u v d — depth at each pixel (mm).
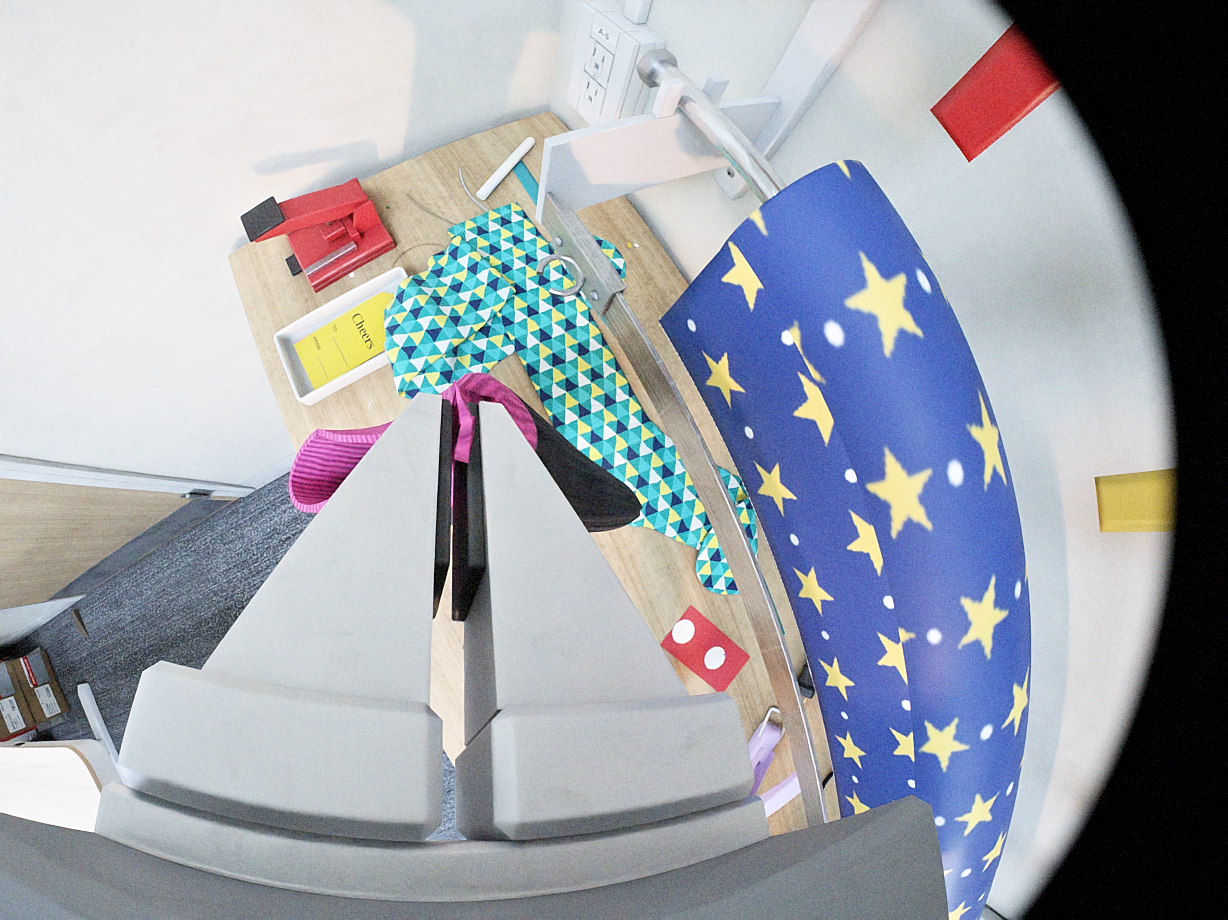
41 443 493
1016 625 84
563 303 376
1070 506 88
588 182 203
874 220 102
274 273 402
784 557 206
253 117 284
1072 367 73
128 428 624
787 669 176
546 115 404
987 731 86
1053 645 99
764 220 128
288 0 190
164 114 230
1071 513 88
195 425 758
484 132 405
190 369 593
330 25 229
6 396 366
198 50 194
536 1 263
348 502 52
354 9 222
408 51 286
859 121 134
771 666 193
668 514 359
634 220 387
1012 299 99
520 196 395
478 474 61
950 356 96
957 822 88
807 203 113
